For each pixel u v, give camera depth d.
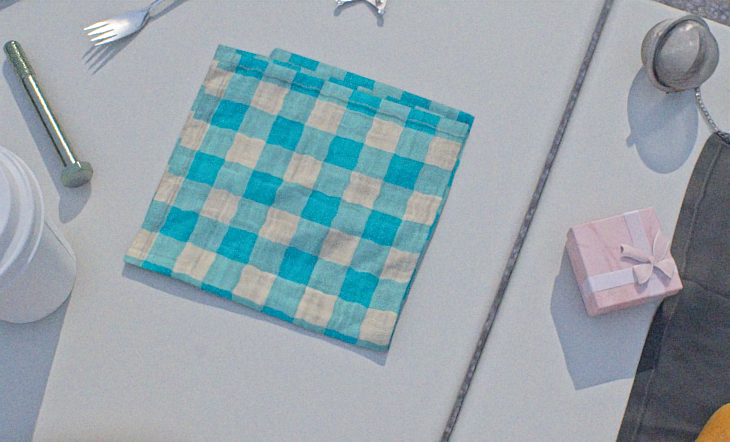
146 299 0.552
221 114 0.589
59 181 0.579
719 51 0.599
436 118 0.583
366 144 0.578
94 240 0.565
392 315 0.535
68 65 0.607
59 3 0.623
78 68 0.606
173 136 0.588
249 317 0.547
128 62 0.606
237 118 0.586
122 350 0.542
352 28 0.611
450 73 0.598
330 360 0.537
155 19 0.617
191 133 0.585
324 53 0.605
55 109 0.596
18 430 0.528
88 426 0.528
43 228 0.485
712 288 0.542
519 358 0.535
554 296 0.547
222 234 0.560
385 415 0.526
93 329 0.547
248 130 0.583
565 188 0.570
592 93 0.591
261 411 0.528
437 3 0.616
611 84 0.593
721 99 0.588
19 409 0.532
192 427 0.526
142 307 0.551
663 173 0.572
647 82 0.593
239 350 0.541
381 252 0.554
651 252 0.521
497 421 0.524
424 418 0.525
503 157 0.578
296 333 0.543
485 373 0.533
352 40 0.608
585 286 0.525
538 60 0.600
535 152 0.578
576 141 0.580
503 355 0.536
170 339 0.544
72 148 0.574
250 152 0.578
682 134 0.580
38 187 0.469
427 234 0.554
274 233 0.560
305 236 0.558
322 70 0.598
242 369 0.537
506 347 0.538
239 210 0.565
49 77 0.604
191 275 0.548
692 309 0.537
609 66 0.597
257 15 0.616
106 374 0.537
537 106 0.589
